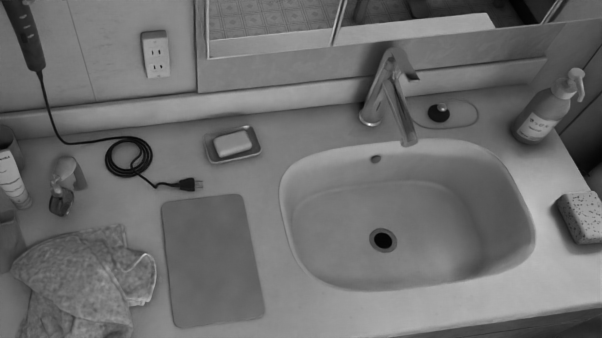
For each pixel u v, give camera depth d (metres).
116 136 1.087
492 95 1.136
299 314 0.896
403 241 1.117
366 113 1.076
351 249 1.109
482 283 0.922
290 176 1.054
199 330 0.883
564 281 0.923
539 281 0.923
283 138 1.082
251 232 0.974
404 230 1.130
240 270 0.932
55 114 1.028
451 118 1.106
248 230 0.971
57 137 1.087
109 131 1.094
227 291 0.912
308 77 1.044
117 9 0.855
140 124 1.090
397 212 1.152
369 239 1.119
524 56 1.078
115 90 1.018
